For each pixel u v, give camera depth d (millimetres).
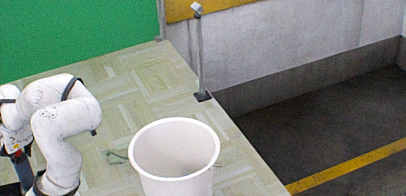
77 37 2389
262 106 3342
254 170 1868
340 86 3488
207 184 1597
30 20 2240
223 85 3109
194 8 1937
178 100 2201
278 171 2909
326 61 3357
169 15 2639
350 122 3200
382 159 2939
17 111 1369
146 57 2467
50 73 2402
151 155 1729
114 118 2127
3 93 1520
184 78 2322
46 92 1269
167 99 2210
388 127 3147
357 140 3072
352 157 2964
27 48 2307
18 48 2288
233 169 1877
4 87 1539
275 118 3262
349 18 3231
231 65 3048
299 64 3274
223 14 2823
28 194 1254
